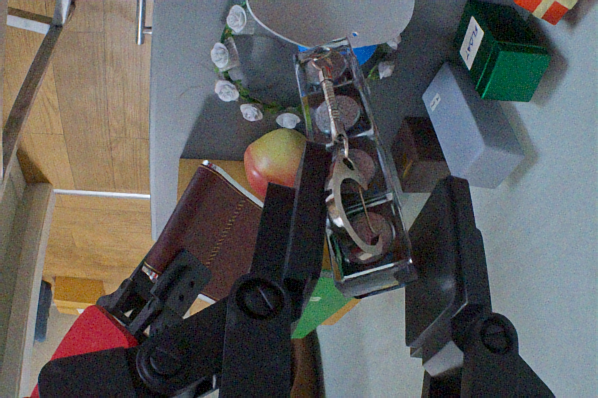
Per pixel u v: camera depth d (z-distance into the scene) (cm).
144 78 142.9
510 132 44.3
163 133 53.6
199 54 44.8
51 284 259.0
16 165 163.1
